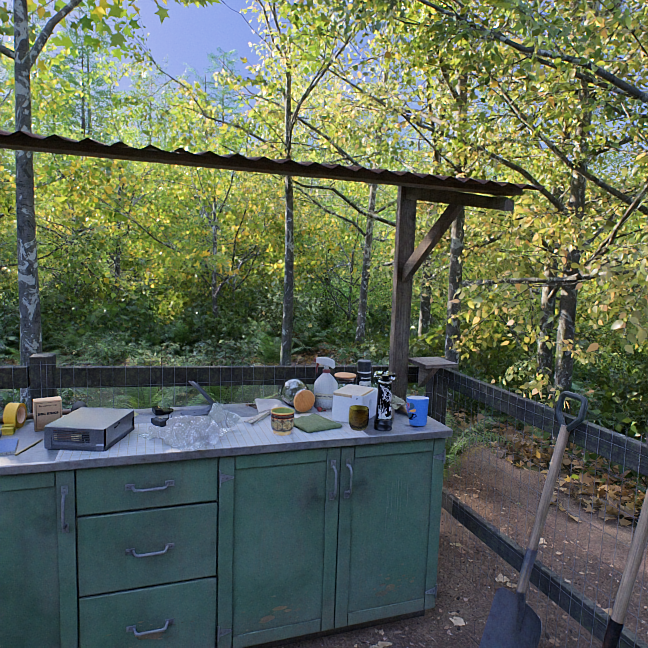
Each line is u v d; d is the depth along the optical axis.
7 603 1.585
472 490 3.468
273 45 5.799
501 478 3.684
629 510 3.176
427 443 2.001
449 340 5.510
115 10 3.807
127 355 6.443
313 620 1.936
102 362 6.392
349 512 1.927
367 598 2.006
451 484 3.554
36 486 1.565
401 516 2.011
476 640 2.053
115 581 1.683
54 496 1.591
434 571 2.087
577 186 4.643
